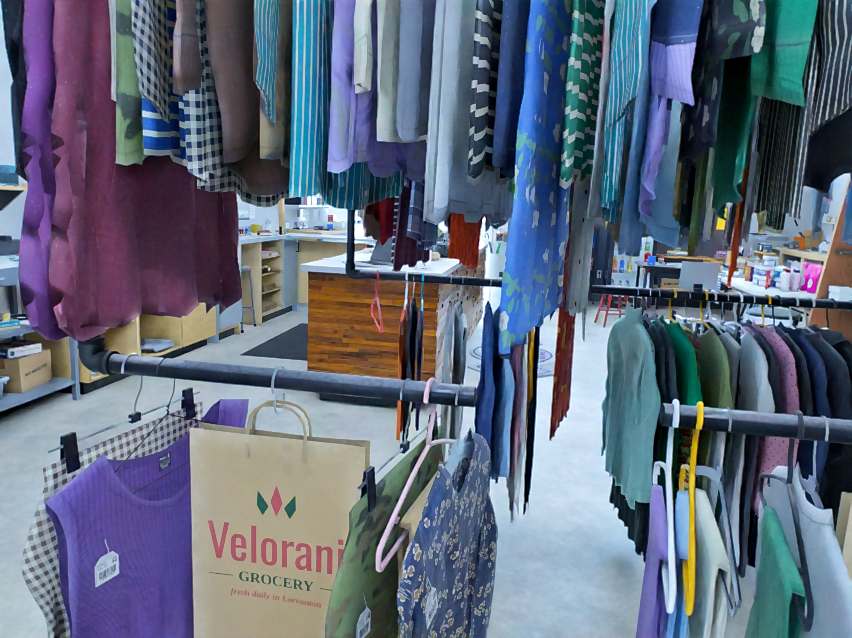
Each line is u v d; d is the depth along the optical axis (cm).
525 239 77.5
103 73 89.3
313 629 110.0
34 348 379.4
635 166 212.9
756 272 548.4
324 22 80.4
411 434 368.0
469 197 95.1
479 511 118.6
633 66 63.8
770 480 112.3
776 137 91.7
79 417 371.8
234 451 107.1
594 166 212.6
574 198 213.2
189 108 82.5
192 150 83.7
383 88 78.8
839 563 79.2
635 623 207.9
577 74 73.9
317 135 81.3
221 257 118.4
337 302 402.3
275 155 81.7
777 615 88.3
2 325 352.4
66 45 83.5
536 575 232.6
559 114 87.9
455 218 219.9
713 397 221.2
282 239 693.0
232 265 119.6
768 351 215.3
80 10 84.7
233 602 112.0
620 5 68.3
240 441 106.5
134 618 106.4
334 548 106.7
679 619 91.4
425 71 81.3
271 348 558.1
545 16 73.9
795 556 94.5
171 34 84.3
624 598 221.1
